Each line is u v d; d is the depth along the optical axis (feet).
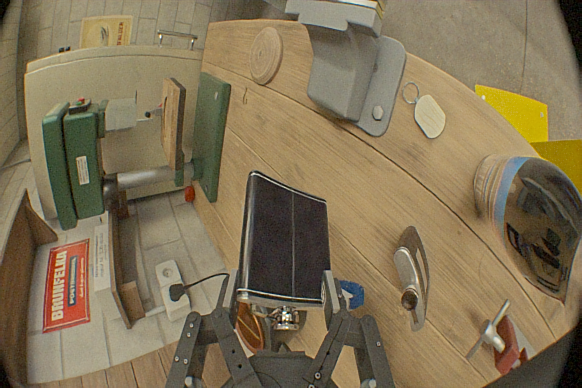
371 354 0.317
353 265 1.126
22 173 1.258
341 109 0.836
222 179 2.216
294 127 1.351
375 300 1.027
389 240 0.947
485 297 0.529
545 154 0.547
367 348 0.330
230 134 1.983
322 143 1.201
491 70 1.611
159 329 1.525
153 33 4.413
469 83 2.013
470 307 0.594
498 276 0.478
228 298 0.441
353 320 0.407
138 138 2.253
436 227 0.749
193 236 2.638
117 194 1.565
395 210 0.910
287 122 1.393
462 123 0.600
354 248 1.115
